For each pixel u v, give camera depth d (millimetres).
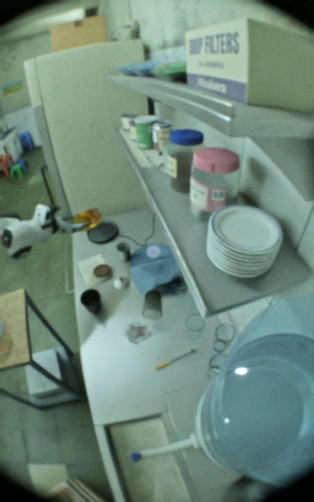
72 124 1082
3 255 2563
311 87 202
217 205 473
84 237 1346
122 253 1164
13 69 3923
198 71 296
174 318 954
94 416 673
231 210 432
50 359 1418
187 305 994
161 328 925
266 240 379
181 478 529
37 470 973
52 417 1312
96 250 1264
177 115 881
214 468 364
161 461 586
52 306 2032
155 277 1087
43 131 1054
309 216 382
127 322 952
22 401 1131
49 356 1434
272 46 165
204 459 385
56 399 1296
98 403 710
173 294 1039
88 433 1245
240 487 313
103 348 871
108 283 1102
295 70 185
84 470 1030
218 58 229
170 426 643
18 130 5136
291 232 443
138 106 1111
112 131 1173
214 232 386
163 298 1028
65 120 1054
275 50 168
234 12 314
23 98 4591
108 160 1284
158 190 622
